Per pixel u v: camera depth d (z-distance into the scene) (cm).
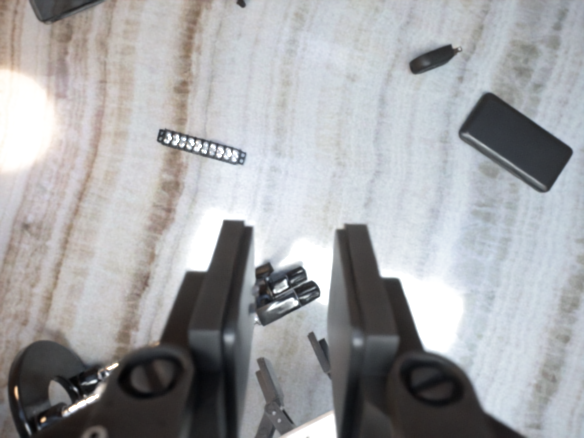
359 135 58.0
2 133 55.7
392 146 58.3
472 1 58.6
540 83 59.2
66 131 56.1
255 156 57.4
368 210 58.3
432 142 58.6
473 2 58.6
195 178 57.0
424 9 58.2
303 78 57.6
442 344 59.0
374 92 58.1
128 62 56.4
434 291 58.9
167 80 56.7
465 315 59.2
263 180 57.5
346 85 57.9
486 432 5.9
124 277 56.7
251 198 57.4
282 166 57.6
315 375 58.2
